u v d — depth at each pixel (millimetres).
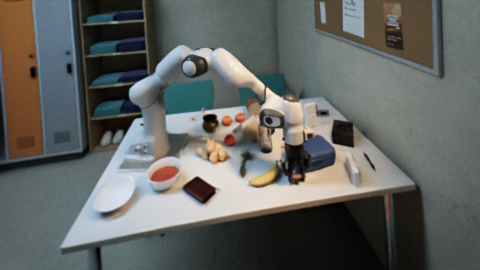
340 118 1477
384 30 1112
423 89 940
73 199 1889
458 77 806
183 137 1345
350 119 1461
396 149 1103
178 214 902
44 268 1428
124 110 2476
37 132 2267
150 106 1173
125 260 1441
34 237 1618
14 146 2247
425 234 985
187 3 2843
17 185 2076
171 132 1426
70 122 2300
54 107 2277
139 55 2780
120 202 963
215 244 1492
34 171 2225
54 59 2262
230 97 2950
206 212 902
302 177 1020
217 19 2896
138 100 1120
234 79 1032
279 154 1188
